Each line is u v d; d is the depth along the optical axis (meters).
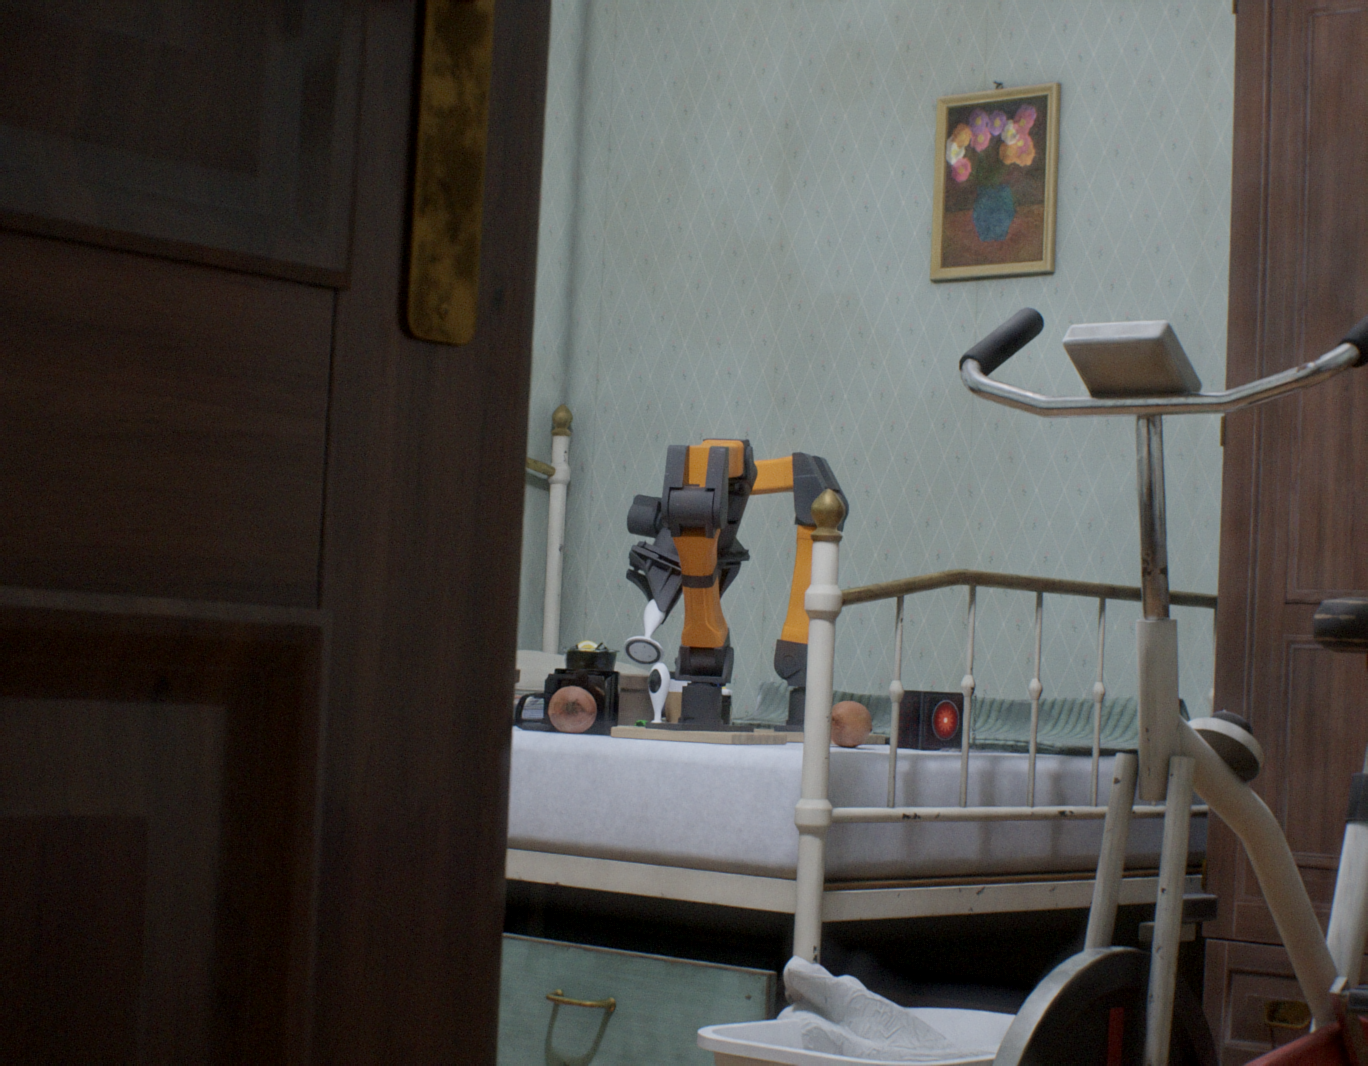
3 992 0.935
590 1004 4.065
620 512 6.196
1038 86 5.475
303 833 1.030
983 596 5.499
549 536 6.238
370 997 1.062
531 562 6.262
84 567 0.960
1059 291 5.428
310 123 1.043
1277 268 4.427
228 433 1.010
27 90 0.950
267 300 1.024
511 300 1.122
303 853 1.030
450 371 1.096
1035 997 2.473
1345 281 4.335
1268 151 4.453
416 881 1.082
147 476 0.981
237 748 1.025
